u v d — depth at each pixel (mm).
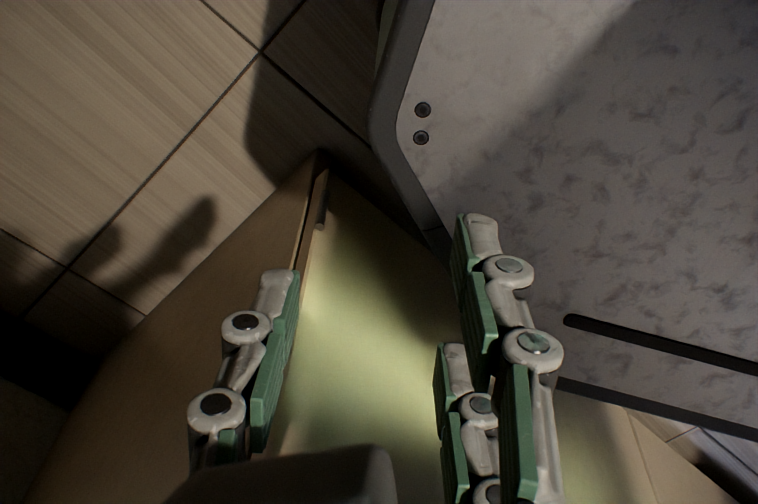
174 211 728
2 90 660
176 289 775
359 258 561
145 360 685
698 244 407
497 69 351
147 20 616
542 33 340
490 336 180
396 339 528
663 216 397
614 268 419
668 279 422
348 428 429
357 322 504
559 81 354
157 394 585
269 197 706
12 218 741
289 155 684
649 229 402
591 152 375
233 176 700
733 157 375
